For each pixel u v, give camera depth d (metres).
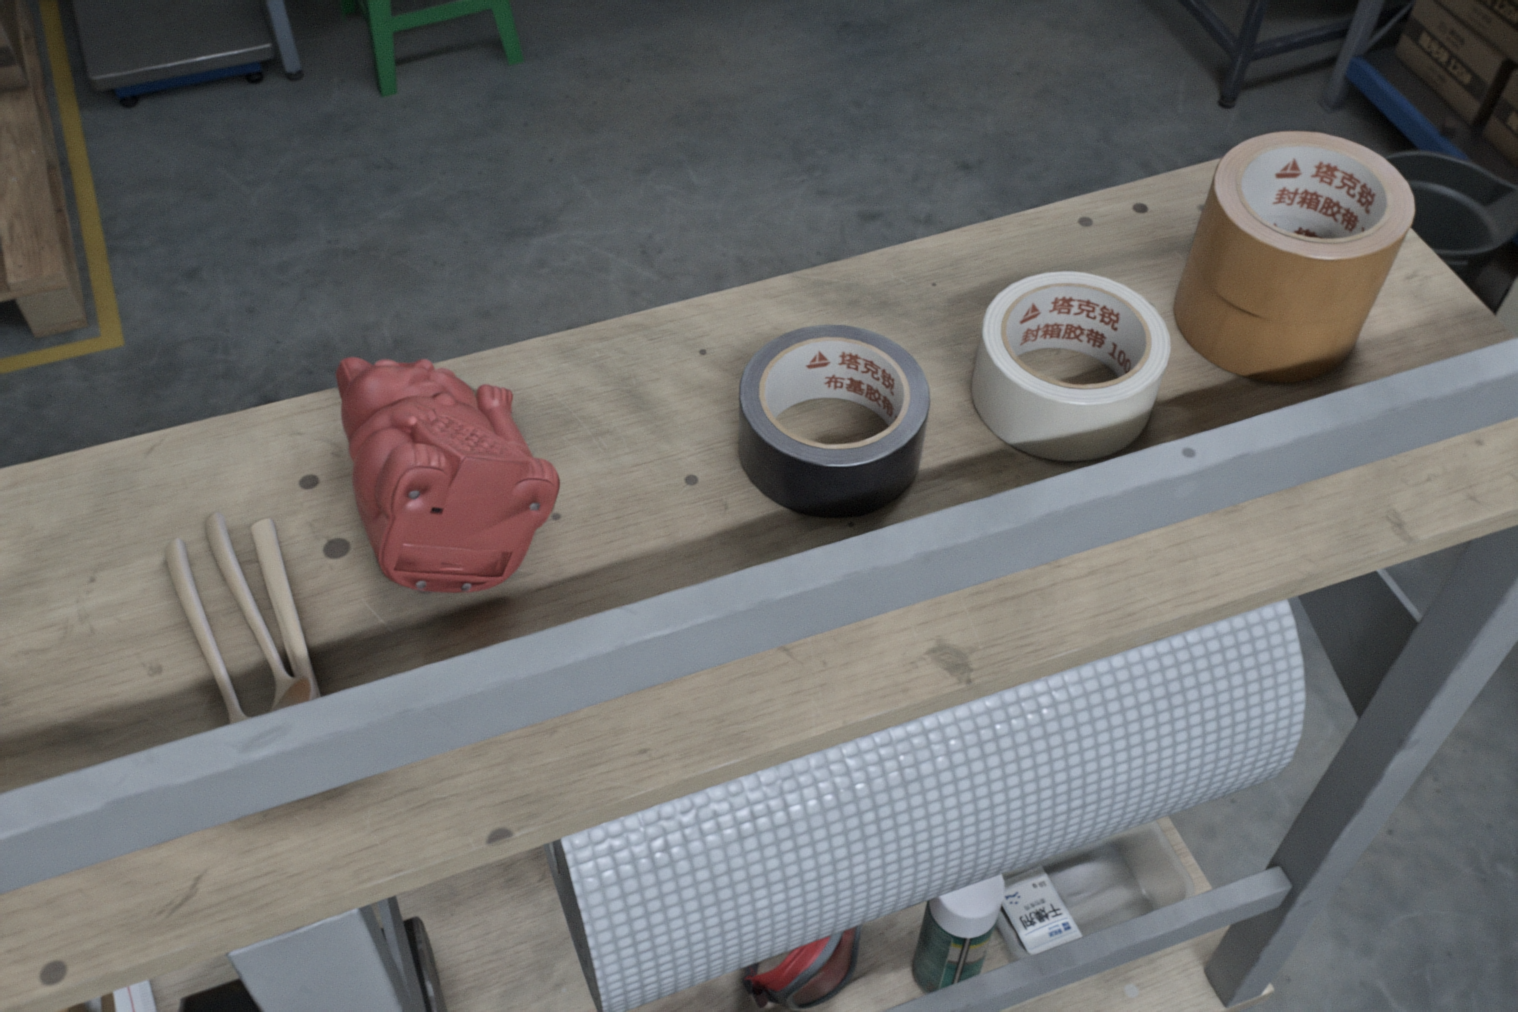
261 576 0.795
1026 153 3.444
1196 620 0.792
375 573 0.796
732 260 3.228
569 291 3.167
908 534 0.672
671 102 3.552
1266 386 0.881
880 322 0.913
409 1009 0.850
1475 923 2.332
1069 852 1.520
